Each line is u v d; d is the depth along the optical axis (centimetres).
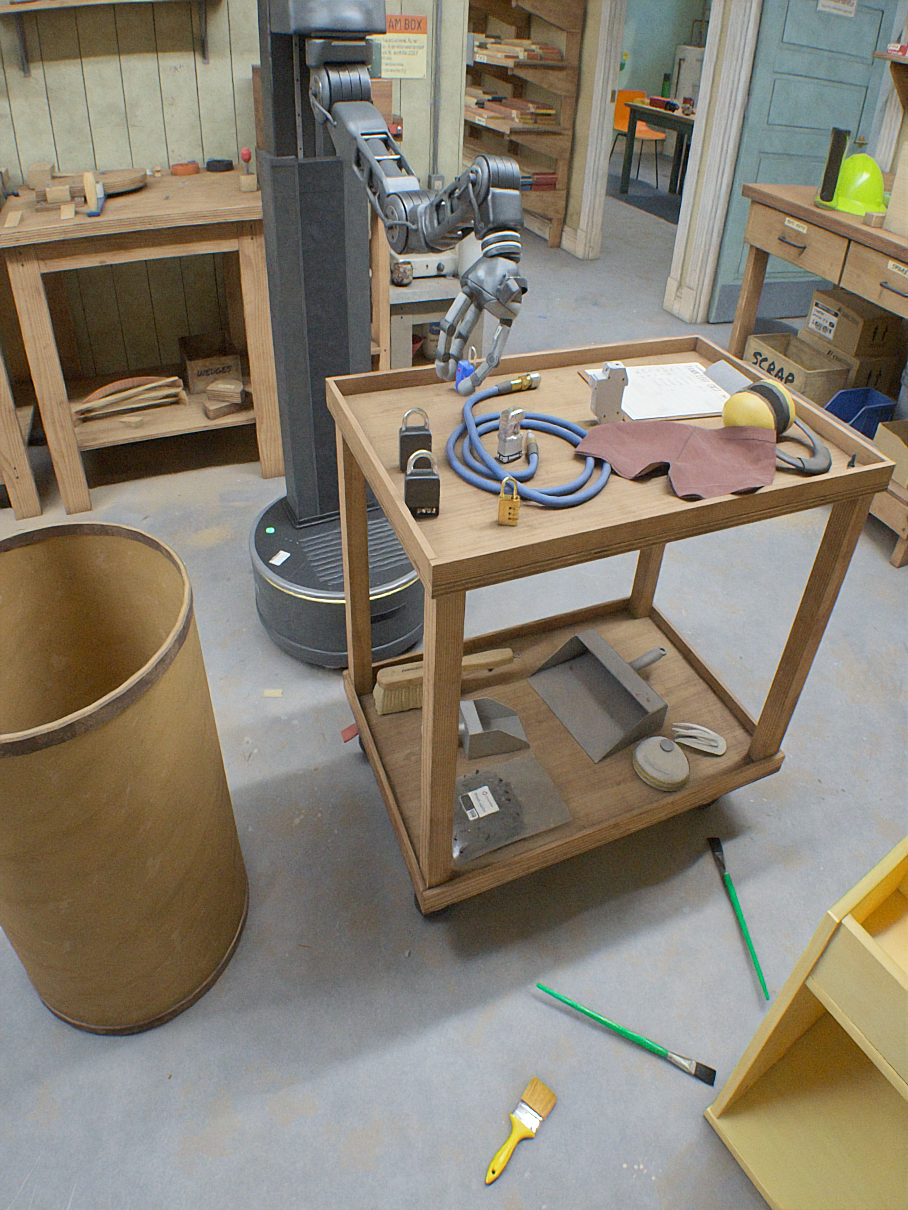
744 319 294.7
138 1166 108.5
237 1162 110.5
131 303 282.1
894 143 279.0
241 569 226.2
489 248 102.8
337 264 168.0
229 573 224.4
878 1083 120.0
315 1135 114.5
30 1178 105.1
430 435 110.3
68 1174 106.3
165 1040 123.8
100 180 220.2
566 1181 111.1
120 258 211.5
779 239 257.0
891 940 94.9
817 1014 122.9
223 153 267.9
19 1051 119.5
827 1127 114.8
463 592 95.8
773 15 337.9
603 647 172.5
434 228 115.1
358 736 178.4
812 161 392.6
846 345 284.6
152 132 254.3
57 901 101.7
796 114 372.6
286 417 183.6
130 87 243.8
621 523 99.2
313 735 178.0
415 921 143.8
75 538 120.4
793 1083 120.4
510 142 562.8
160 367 288.1
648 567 182.8
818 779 174.8
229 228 219.8
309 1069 122.2
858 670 204.9
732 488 110.8
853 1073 121.4
